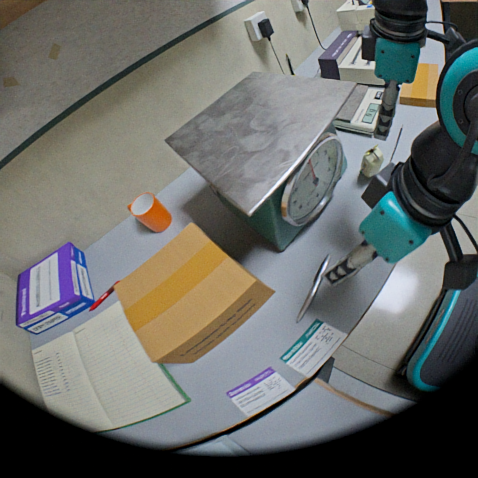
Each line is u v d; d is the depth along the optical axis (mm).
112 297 329
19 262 348
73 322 248
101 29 527
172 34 650
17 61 398
